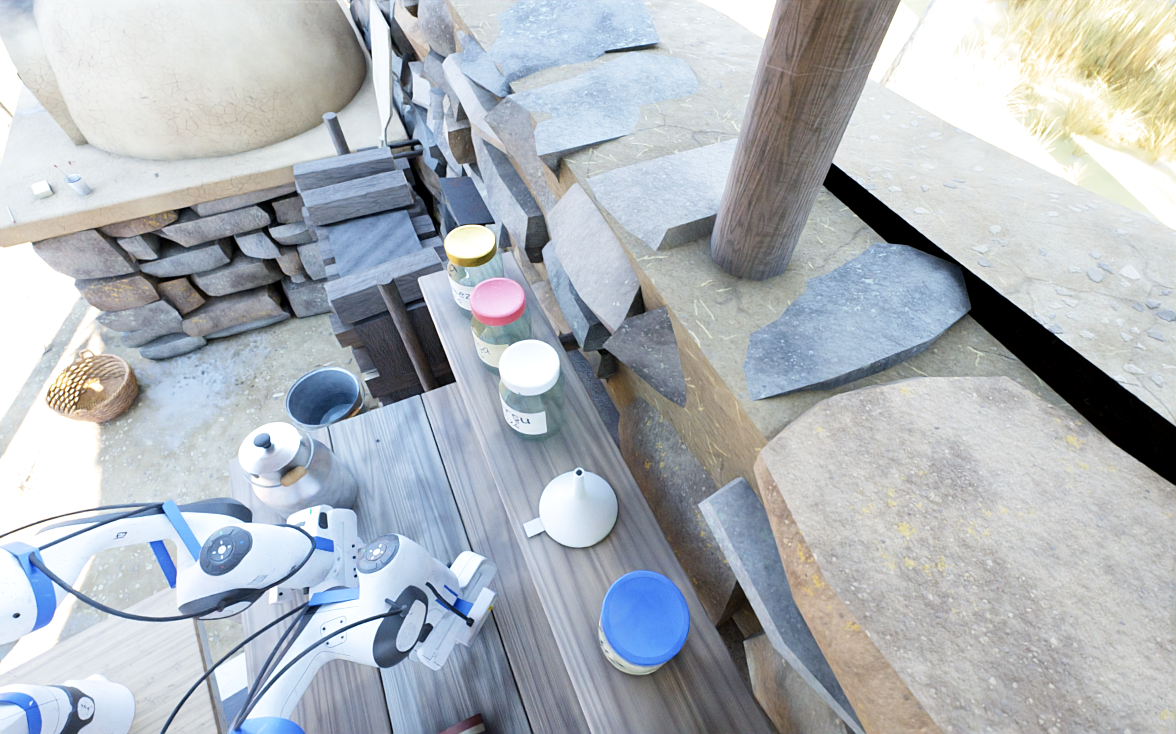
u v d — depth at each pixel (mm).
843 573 416
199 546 788
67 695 939
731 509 553
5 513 1958
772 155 502
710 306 601
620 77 856
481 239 779
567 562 646
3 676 1073
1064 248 597
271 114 1919
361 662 766
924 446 483
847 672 404
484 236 783
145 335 2233
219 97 1816
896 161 748
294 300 2426
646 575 542
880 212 1163
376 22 1627
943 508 446
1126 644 393
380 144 1877
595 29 966
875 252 653
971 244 614
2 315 2487
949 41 2774
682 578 639
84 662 1090
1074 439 496
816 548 428
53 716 896
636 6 1004
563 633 602
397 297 1307
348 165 1673
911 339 556
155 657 1098
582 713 952
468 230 790
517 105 832
